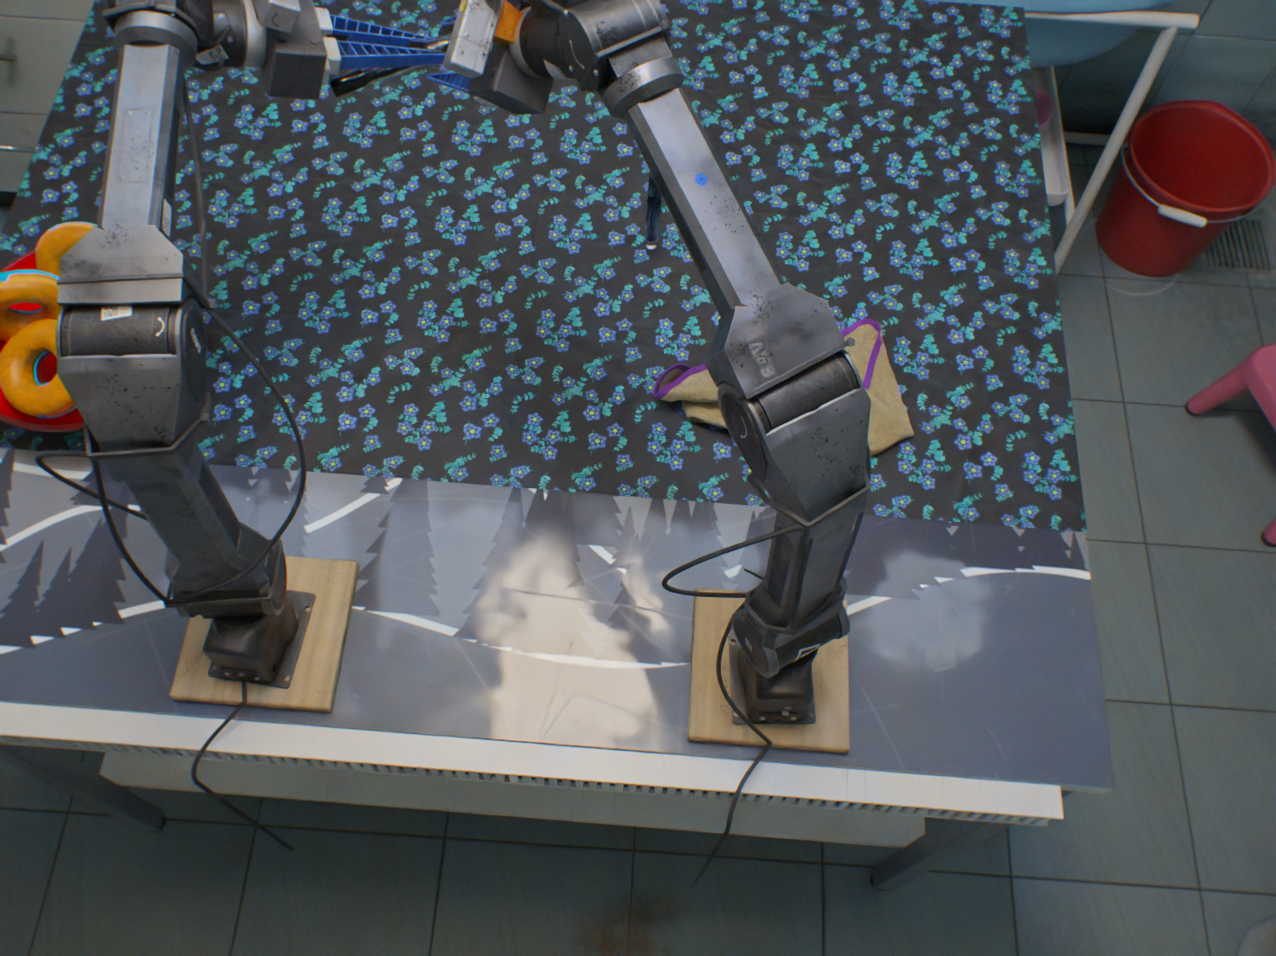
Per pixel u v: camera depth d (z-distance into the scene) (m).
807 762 1.094
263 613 1.034
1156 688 2.029
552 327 1.308
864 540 1.200
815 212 1.393
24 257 1.243
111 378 0.777
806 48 1.517
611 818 1.688
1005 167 1.433
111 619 1.141
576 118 1.451
